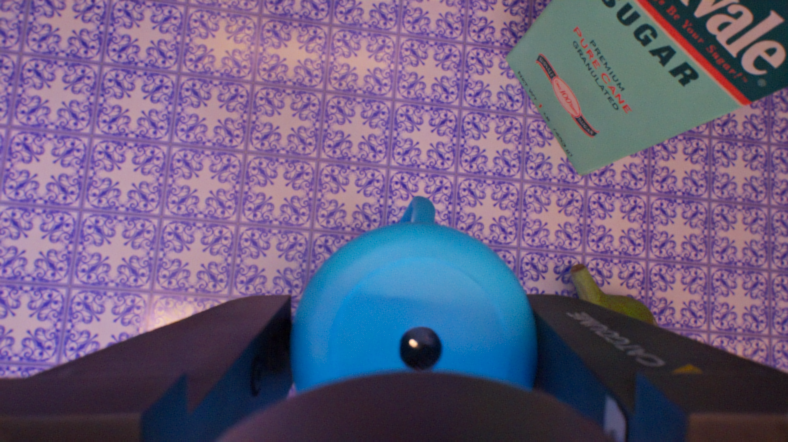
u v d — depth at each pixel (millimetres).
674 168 348
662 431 66
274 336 125
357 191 319
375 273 121
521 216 331
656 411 68
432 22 337
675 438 63
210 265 303
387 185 322
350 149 321
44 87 302
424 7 337
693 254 344
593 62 264
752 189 354
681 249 343
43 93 301
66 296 292
